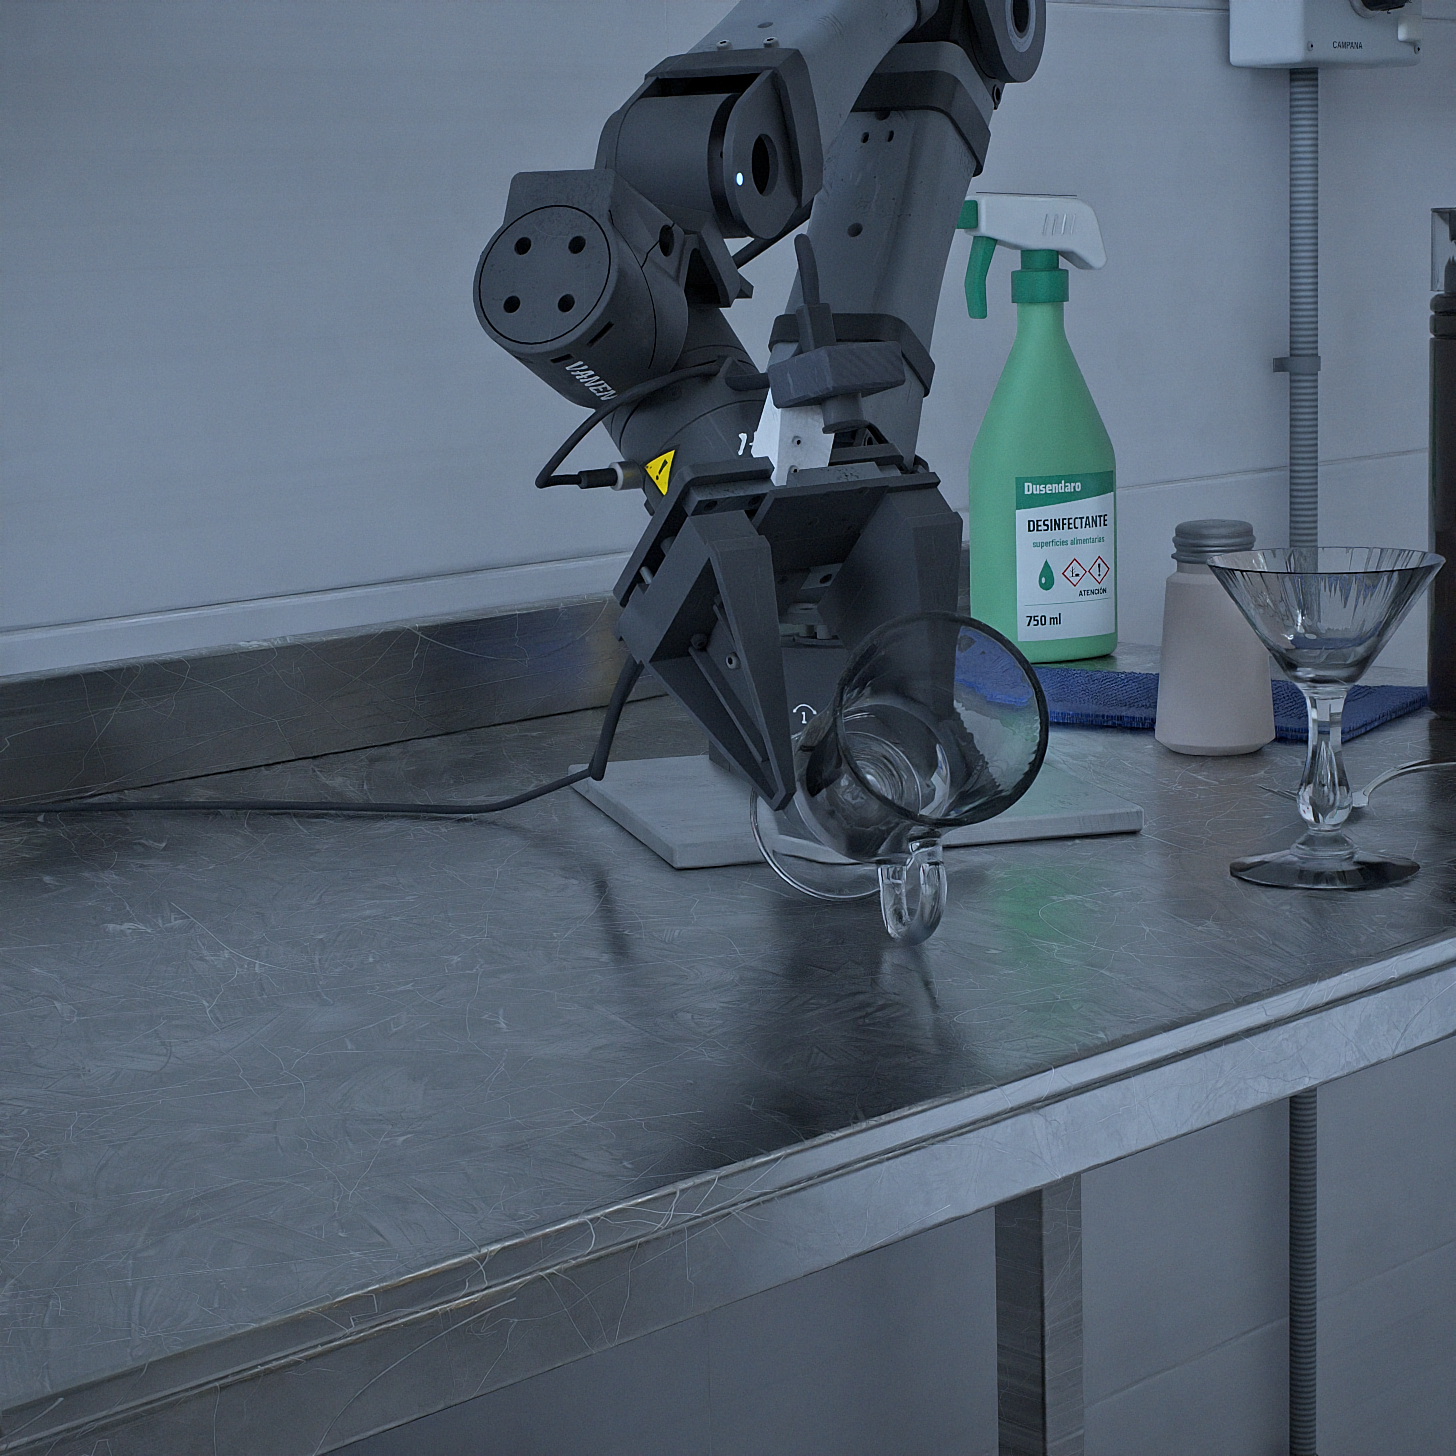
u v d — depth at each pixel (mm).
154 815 1404
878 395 1323
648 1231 837
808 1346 1942
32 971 1111
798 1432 1943
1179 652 1473
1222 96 2121
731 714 1131
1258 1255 2282
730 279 1189
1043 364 1780
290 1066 974
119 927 1178
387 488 1643
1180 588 1471
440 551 1673
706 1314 1875
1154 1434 2211
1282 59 2074
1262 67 2120
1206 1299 2241
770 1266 872
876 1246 904
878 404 1322
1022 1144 947
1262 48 2083
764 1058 968
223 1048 998
